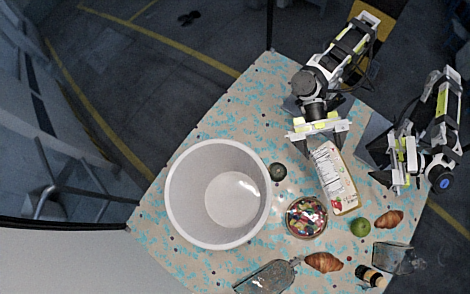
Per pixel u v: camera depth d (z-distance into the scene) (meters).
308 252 0.656
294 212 0.671
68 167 1.502
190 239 0.423
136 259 0.536
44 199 0.534
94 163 1.253
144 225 0.666
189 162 0.524
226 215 0.689
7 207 0.759
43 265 0.197
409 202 0.710
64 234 0.332
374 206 0.707
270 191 0.461
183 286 0.595
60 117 1.108
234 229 0.643
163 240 0.653
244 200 0.707
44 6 2.830
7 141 0.691
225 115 0.811
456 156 0.354
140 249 0.612
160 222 0.674
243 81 0.864
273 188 0.726
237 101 0.832
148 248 0.639
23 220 0.207
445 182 0.351
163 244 0.649
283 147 0.773
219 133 0.786
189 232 0.447
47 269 0.200
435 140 0.400
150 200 0.698
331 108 0.803
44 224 0.269
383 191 0.725
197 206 0.624
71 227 0.366
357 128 0.806
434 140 0.405
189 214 0.537
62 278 0.222
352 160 0.763
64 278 0.227
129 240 0.604
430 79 0.489
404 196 0.718
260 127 0.797
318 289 0.612
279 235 0.675
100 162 1.314
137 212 0.680
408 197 0.717
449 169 0.343
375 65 2.018
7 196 0.757
